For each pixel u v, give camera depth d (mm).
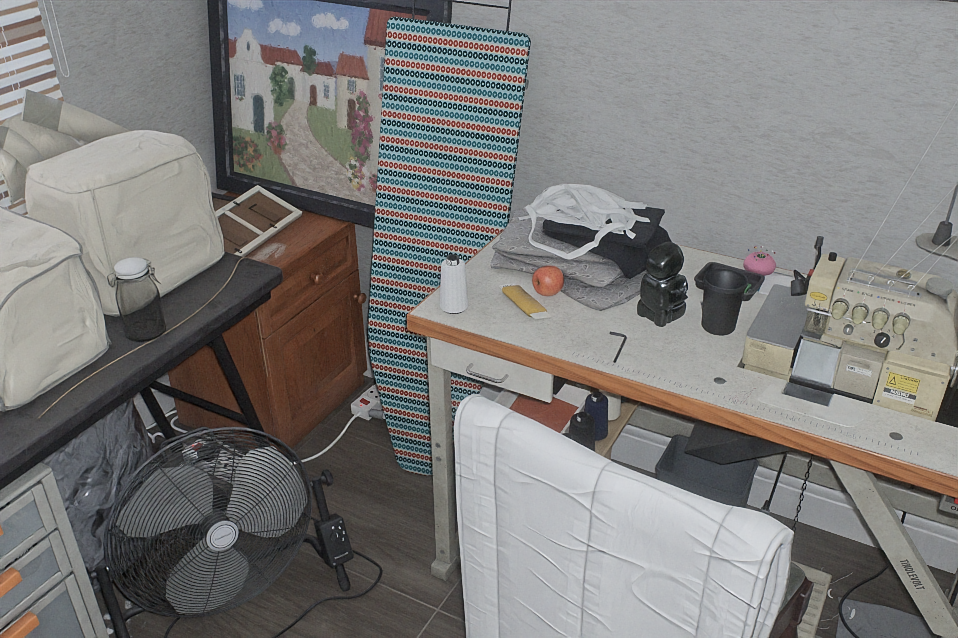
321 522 2209
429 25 2160
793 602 1664
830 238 2053
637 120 2139
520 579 1458
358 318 2805
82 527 2113
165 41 2496
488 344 1801
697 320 1844
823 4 1829
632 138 2167
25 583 1761
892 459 1495
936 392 1552
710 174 2117
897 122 1869
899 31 1787
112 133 2075
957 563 2280
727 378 1680
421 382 2495
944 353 1555
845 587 2264
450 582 2283
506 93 2172
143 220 1902
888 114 1870
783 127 1985
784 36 1894
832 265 1647
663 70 2052
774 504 2464
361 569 2320
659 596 1288
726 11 1925
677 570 1242
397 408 2541
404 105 2240
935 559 2305
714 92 2020
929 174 1887
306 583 2283
